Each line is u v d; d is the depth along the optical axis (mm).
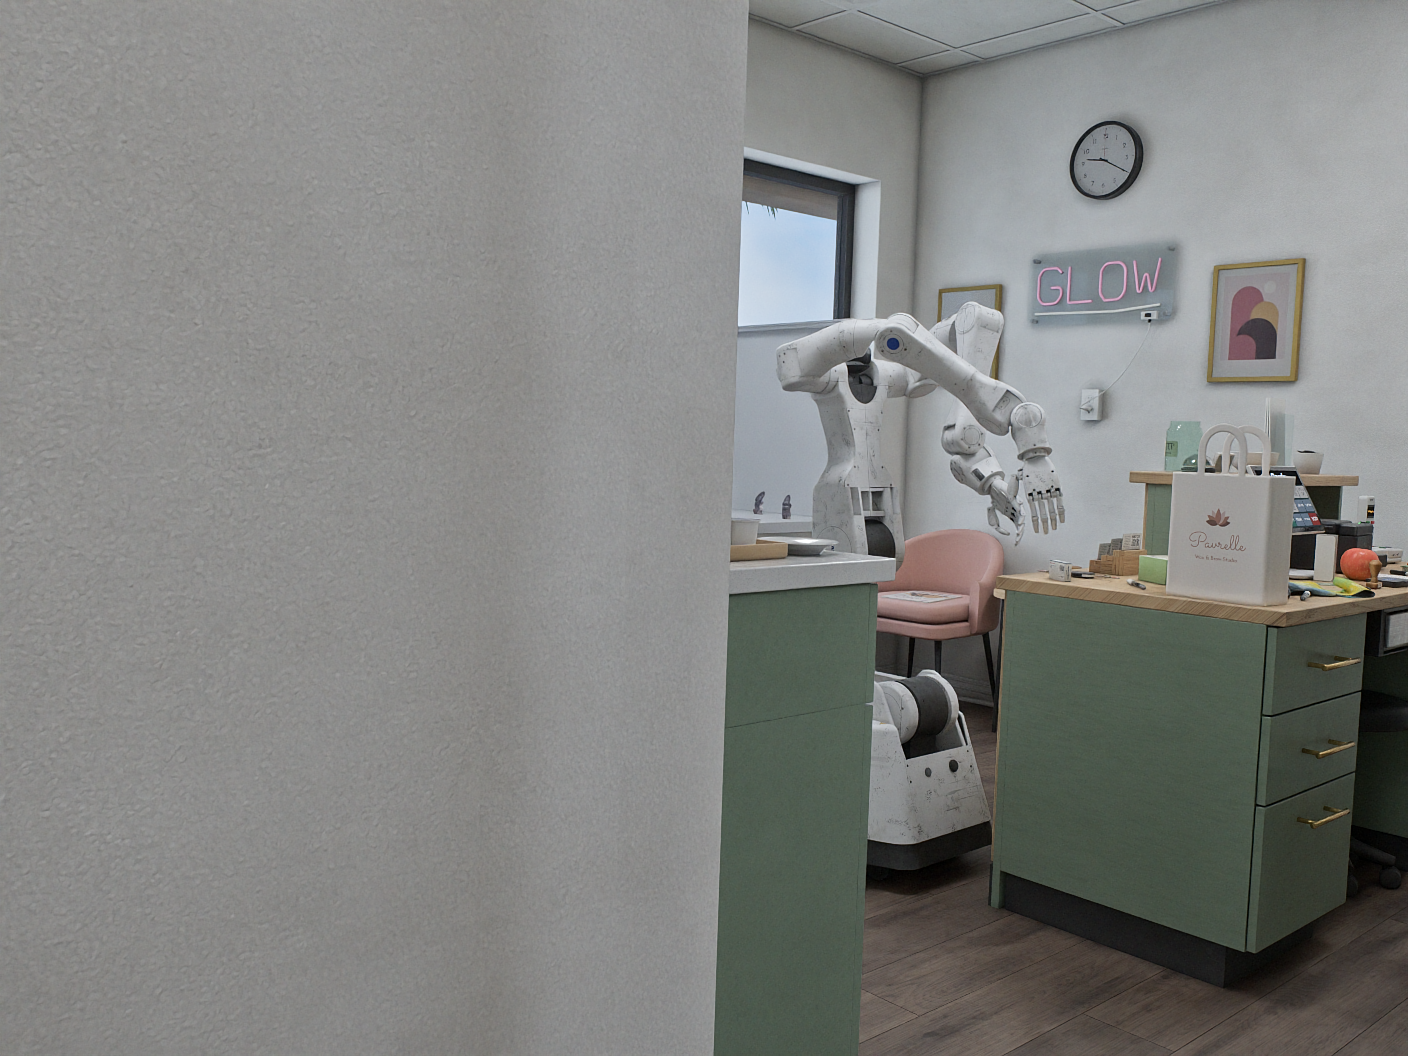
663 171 1001
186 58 749
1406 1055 2172
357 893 870
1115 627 2561
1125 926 2574
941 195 5127
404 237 854
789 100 4677
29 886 727
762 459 4127
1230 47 4204
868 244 5120
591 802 1003
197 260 763
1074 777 2643
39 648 721
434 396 879
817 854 1571
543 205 927
